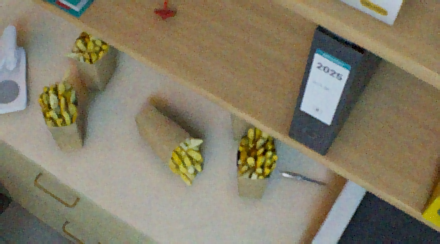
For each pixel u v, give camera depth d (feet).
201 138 5.195
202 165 5.085
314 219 4.895
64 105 4.672
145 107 5.009
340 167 3.661
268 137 4.643
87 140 5.163
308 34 4.086
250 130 4.559
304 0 2.720
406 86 3.924
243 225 4.863
